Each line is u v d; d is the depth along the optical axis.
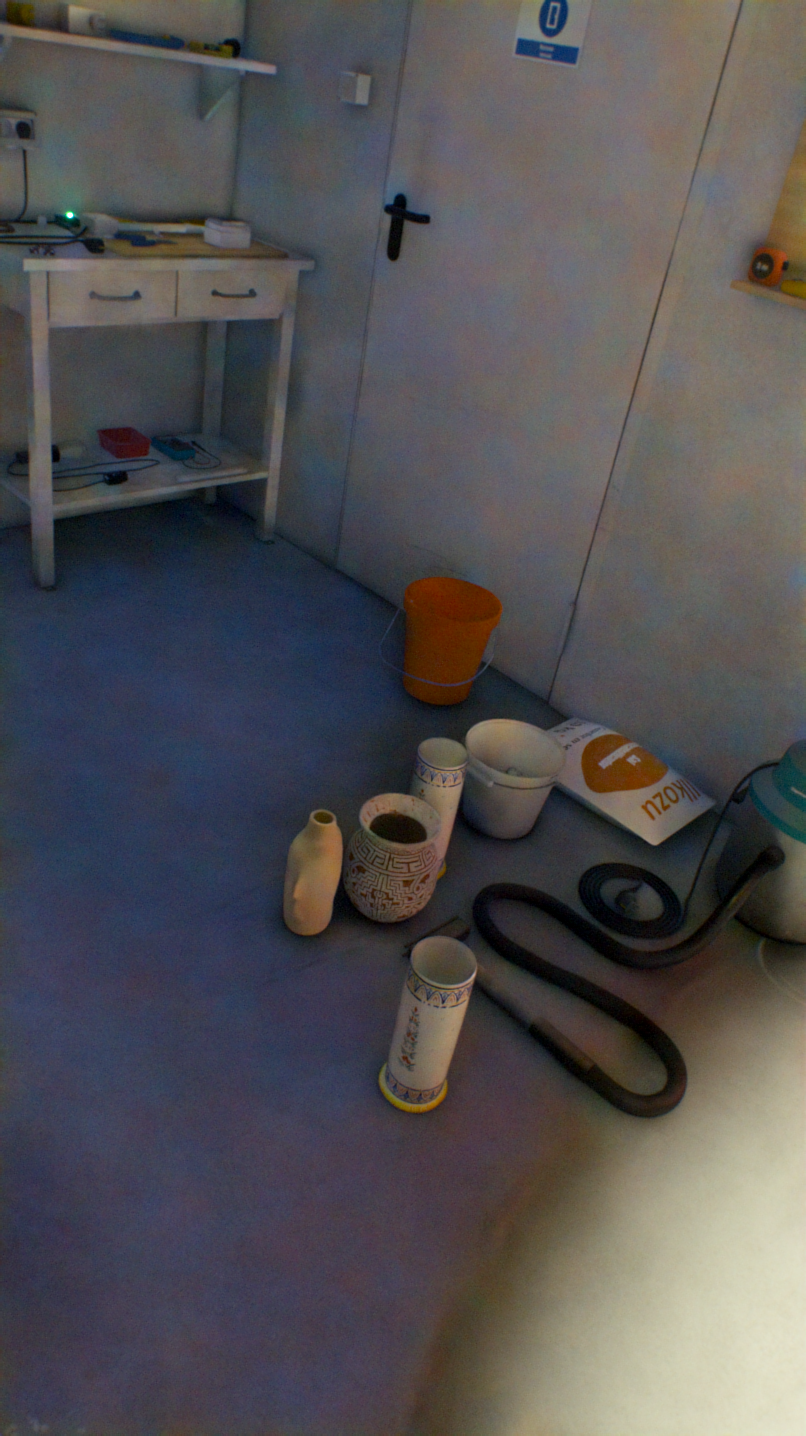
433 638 2.664
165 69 2.918
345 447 3.199
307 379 3.239
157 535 3.411
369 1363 1.376
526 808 2.298
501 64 2.432
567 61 2.306
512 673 2.954
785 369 2.146
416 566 3.119
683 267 2.249
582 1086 1.811
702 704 2.520
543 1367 1.406
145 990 1.837
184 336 3.381
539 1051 1.861
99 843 2.135
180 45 2.753
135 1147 1.583
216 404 3.501
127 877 2.066
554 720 2.825
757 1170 1.723
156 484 3.122
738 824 2.219
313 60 2.852
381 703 2.759
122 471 3.073
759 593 2.329
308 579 3.313
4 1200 1.483
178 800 2.291
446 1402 1.351
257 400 3.450
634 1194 1.649
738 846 2.203
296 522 3.481
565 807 2.496
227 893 2.072
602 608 2.658
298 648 2.935
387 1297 1.453
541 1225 1.580
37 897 1.983
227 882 2.099
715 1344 1.469
